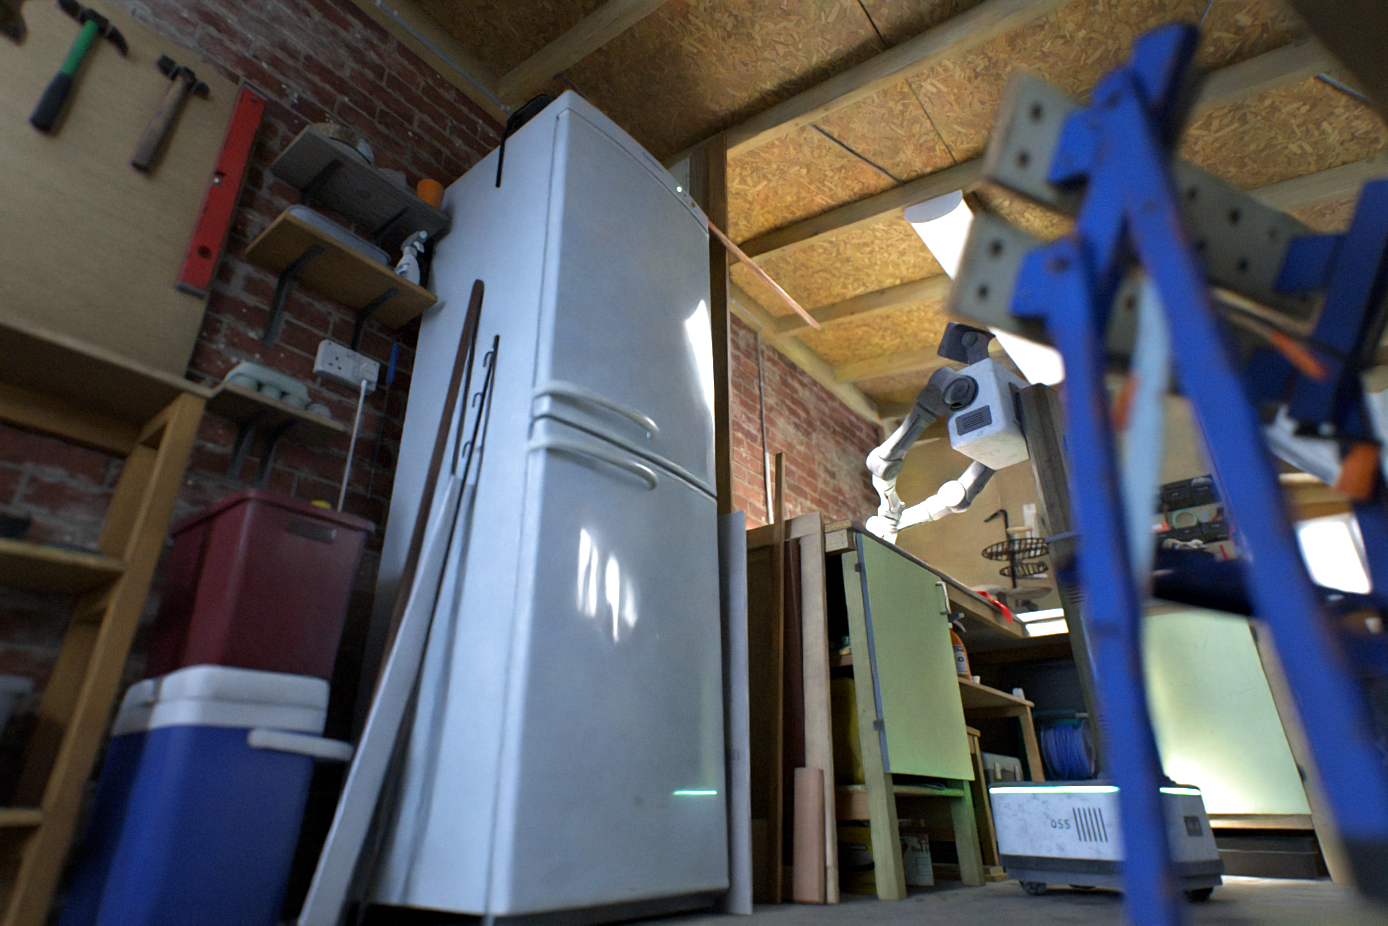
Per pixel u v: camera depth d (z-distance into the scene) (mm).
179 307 1608
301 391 1683
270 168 1897
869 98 2518
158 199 1637
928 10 2197
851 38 2316
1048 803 1914
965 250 821
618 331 1763
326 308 1926
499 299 1800
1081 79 2347
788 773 1946
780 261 3458
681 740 1545
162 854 1091
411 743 1447
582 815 1300
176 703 1177
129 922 1055
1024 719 3041
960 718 2372
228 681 1207
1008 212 2947
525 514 1460
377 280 1870
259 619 1268
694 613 1703
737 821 1634
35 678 1302
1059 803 1895
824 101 2440
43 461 1389
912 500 4448
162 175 1659
